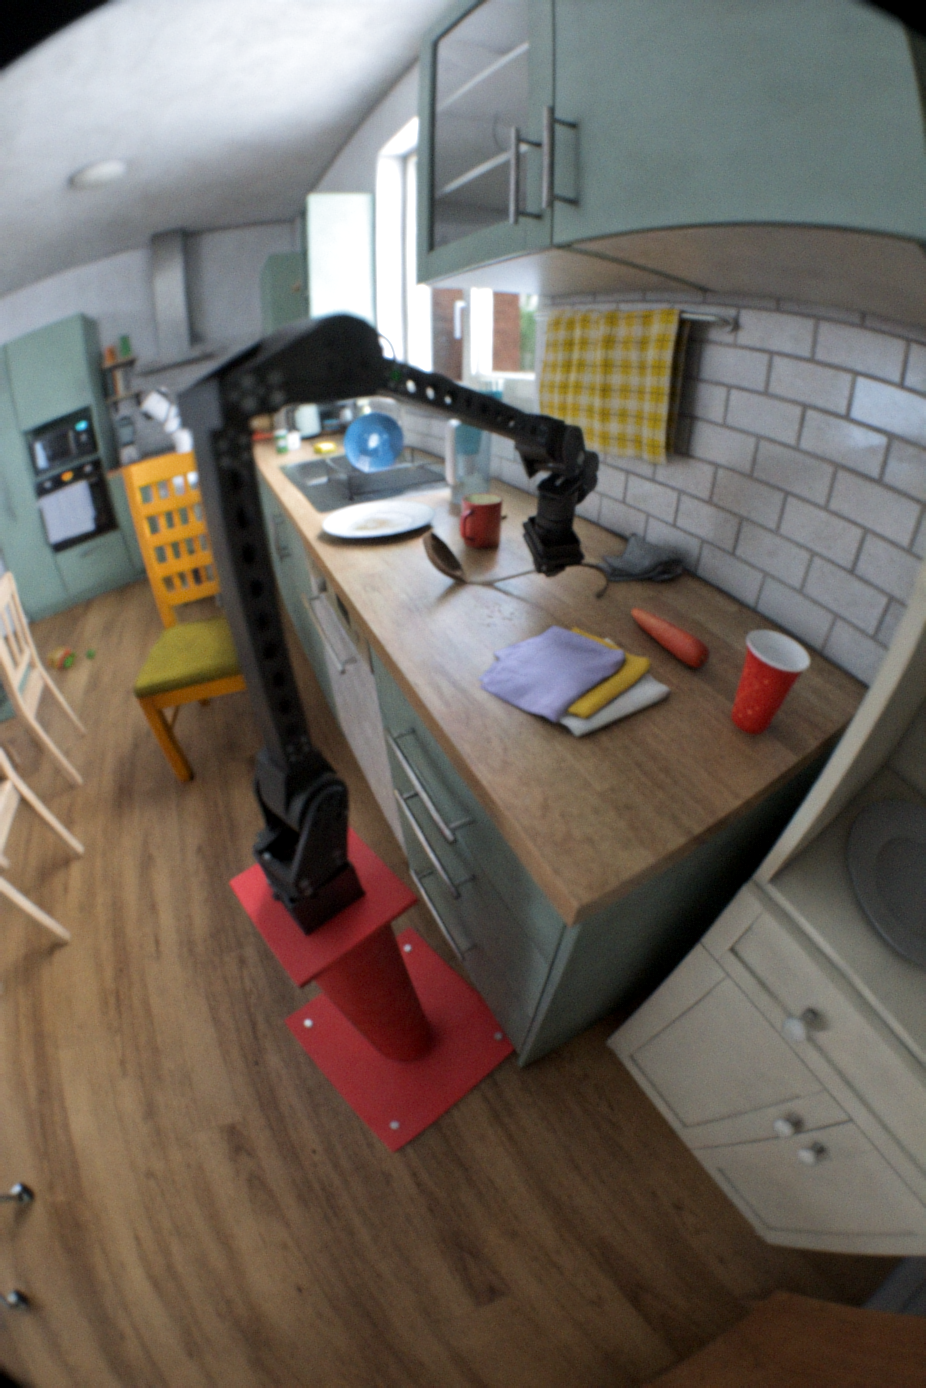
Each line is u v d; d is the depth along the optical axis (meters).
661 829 0.447
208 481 0.264
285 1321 0.435
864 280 0.270
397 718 0.819
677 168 0.251
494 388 1.272
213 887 1.334
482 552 0.935
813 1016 0.412
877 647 0.594
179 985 1.078
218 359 2.838
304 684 2.112
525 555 0.927
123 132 0.524
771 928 0.455
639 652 0.674
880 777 0.584
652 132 0.235
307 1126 0.848
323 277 1.472
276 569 2.458
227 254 2.277
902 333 0.351
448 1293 0.552
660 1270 0.568
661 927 0.654
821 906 0.442
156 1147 0.717
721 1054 0.600
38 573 2.563
